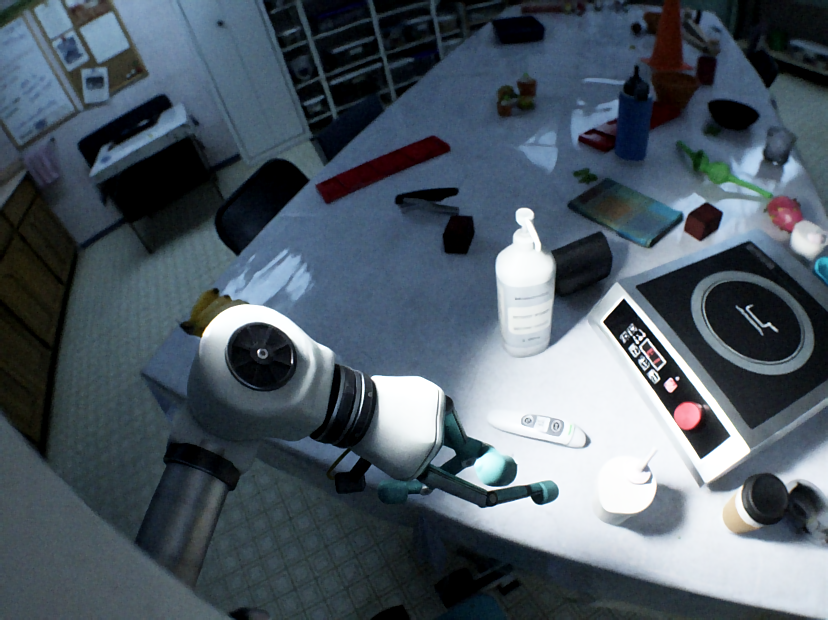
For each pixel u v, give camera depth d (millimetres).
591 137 1129
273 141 3331
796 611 358
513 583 1020
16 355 1801
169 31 2630
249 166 3357
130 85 2723
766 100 1183
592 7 2434
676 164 1004
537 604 1028
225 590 1213
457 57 1962
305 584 1194
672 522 486
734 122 1037
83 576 67
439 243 971
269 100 3098
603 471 476
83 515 78
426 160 1251
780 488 383
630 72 1489
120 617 70
